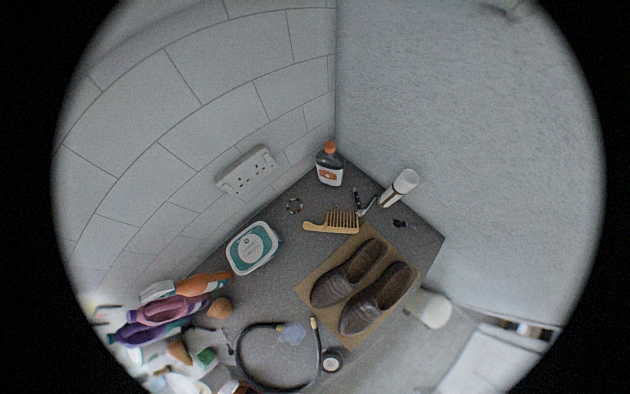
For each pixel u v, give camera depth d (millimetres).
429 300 661
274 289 345
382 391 490
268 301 326
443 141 231
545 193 100
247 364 213
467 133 183
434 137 242
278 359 233
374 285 322
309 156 494
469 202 255
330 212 466
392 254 384
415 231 417
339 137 509
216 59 132
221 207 323
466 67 123
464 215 285
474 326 660
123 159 98
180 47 88
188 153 185
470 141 187
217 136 212
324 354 233
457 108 173
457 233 339
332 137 522
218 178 255
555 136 64
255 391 155
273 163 344
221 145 229
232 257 315
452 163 242
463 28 89
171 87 111
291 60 213
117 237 115
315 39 208
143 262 181
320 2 152
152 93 95
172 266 271
